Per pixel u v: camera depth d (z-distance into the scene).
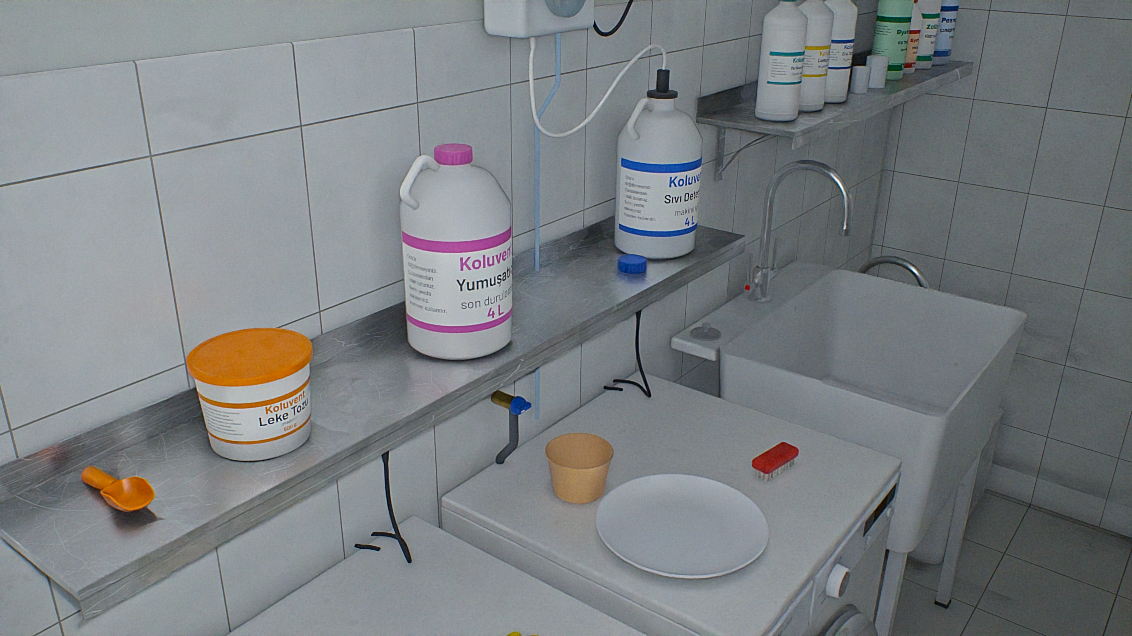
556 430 1.770
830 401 1.900
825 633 1.607
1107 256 2.684
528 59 1.479
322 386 1.218
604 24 1.615
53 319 0.978
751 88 2.100
